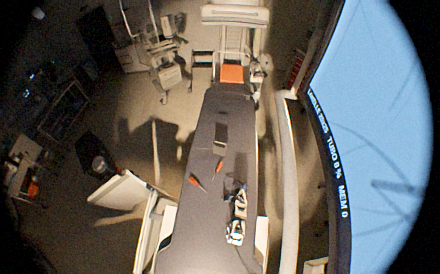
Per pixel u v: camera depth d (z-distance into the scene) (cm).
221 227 62.1
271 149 183.1
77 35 218.5
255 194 71.4
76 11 155.7
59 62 279.7
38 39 151.0
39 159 171.6
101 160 100.1
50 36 184.2
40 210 108.1
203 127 98.5
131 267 97.0
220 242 57.5
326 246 100.2
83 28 217.9
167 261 50.8
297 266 94.2
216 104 111.4
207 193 72.9
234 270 48.2
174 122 215.0
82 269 77.3
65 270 64.9
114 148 190.1
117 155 182.9
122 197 110.1
